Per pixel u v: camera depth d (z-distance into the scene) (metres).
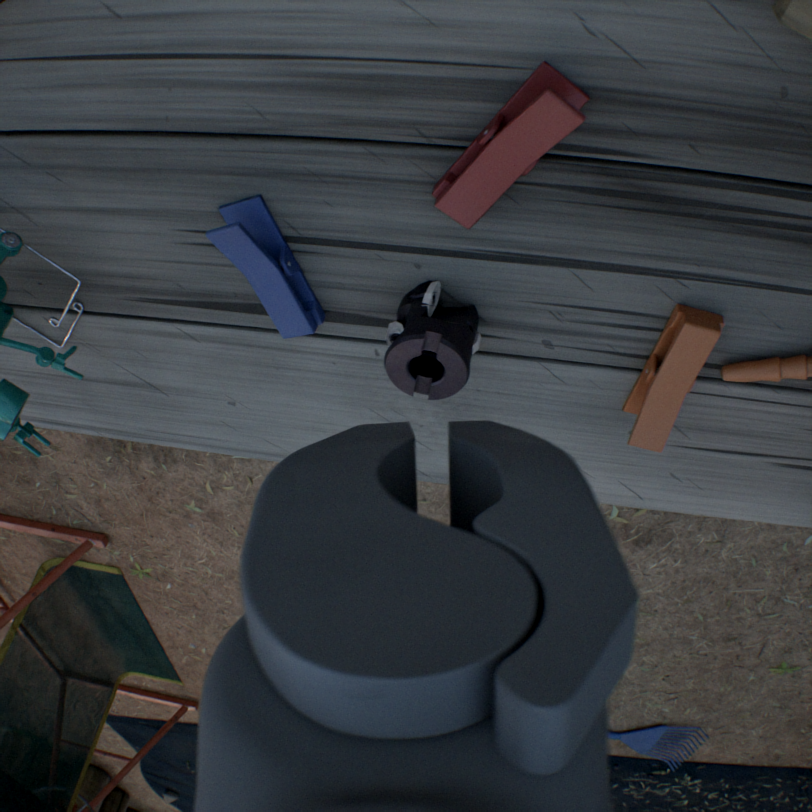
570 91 0.320
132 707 3.675
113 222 0.420
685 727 2.680
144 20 0.332
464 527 0.189
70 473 2.222
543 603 0.119
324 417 0.506
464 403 0.473
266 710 0.110
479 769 0.098
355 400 0.489
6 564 2.780
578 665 0.100
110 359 0.504
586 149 0.342
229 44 0.335
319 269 0.419
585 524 0.135
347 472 0.160
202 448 0.555
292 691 0.108
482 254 0.393
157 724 3.771
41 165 0.399
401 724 0.101
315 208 0.391
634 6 0.292
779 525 1.816
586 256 0.383
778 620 2.114
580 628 0.107
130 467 2.135
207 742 0.108
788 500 0.483
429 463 0.520
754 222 0.350
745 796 3.171
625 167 0.346
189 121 0.367
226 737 0.106
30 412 0.565
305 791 0.095
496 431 0.193
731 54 0.297
